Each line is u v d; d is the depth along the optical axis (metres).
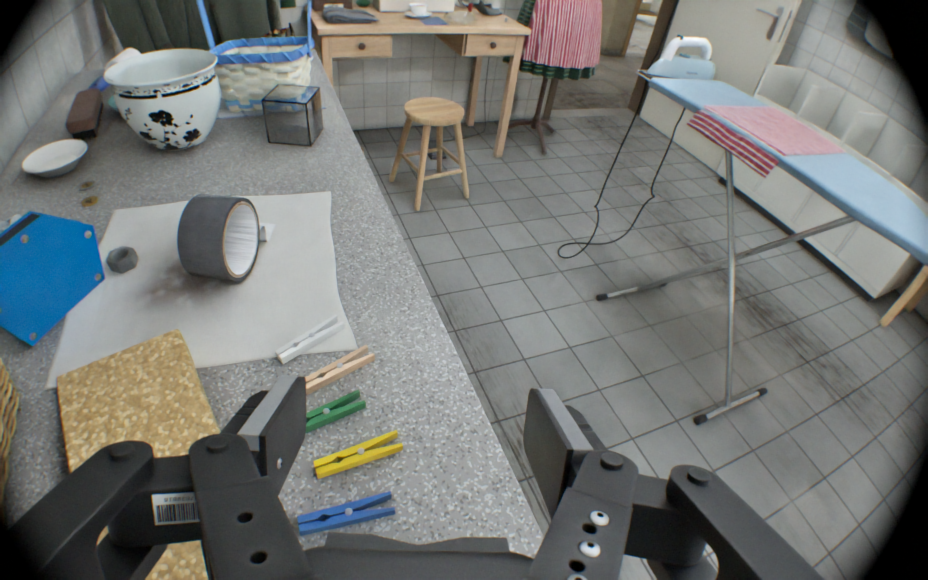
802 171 0.990
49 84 0.820
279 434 0.108
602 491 0.086
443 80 2.820
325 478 0.346
